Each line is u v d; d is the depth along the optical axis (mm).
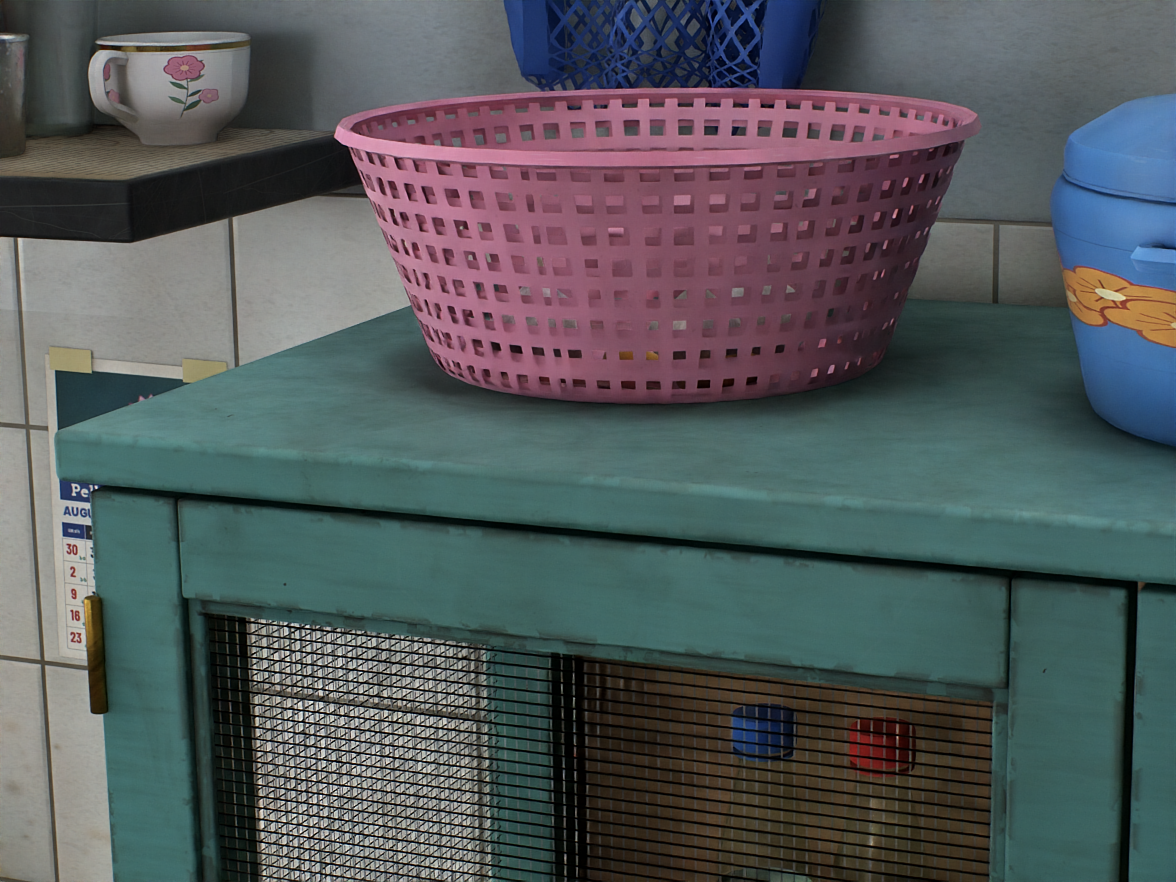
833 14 1353
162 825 1095
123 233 1267
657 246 1053
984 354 1198
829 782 1416
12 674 1643
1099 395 1038
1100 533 905
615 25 1332
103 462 1063
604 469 988
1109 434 1033
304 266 1499
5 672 1645
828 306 1092
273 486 1034
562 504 985
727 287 1066
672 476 975
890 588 944
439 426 1066
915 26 1337
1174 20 1285
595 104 1300
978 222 1338
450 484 1002
